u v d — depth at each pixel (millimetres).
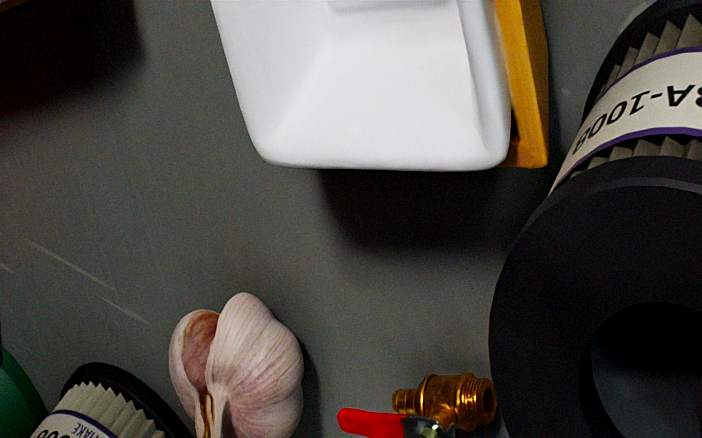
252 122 322
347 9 319
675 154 239
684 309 305
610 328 279
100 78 428
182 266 454
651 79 262
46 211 489
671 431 278
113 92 428
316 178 392
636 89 263
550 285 252
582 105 322
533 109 286
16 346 559
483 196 356
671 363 292
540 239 247
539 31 302
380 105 310
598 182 234
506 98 282
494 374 274
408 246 383
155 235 455
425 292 389
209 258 443
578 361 257
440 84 302
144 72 413
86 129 447
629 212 231
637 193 228
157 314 479
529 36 283
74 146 456
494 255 365
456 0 270
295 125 323
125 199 454
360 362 424
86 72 431
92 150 451
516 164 297
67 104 446
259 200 412
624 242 235
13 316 547
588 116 283
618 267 239
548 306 255
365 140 307
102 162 451
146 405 502
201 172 422
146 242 460
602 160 253
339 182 387
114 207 461
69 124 452
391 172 372
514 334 264
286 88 324
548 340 259
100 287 493
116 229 467
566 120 327
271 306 436
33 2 429
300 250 413
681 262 230
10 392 560
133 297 483
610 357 278
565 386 263
